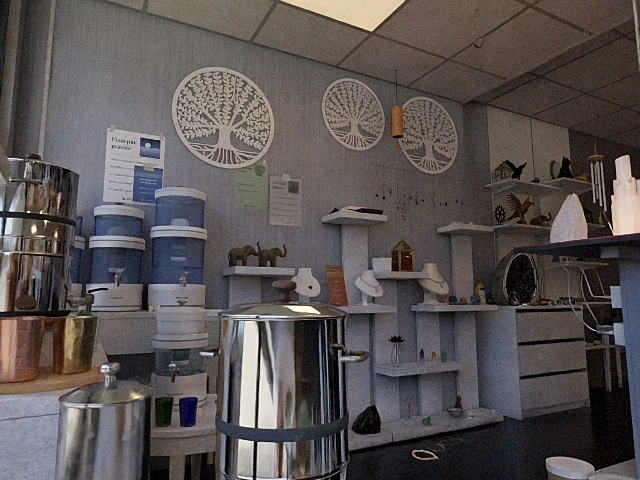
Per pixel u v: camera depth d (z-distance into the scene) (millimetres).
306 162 2757
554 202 4159
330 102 2881
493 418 2939
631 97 3721
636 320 1611
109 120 2238
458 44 2683
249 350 553
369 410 2582
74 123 2160
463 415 2933
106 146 2217
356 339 2737
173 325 1648
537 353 3184
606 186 4612
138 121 2305
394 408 2813
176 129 2383
